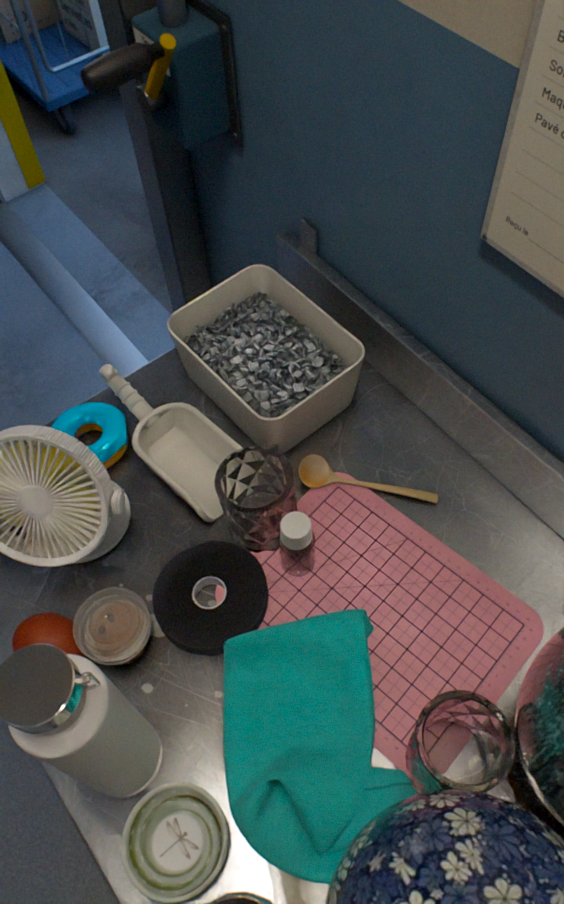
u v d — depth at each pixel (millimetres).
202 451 900
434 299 807
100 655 707
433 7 588
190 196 1160
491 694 735
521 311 704
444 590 795
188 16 848
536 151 574
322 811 655
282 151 890
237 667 746
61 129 2690
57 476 737
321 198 878
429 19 598
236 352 920
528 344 722
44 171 2564
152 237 2366
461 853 488
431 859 488
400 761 705
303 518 746
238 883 659
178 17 829
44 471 712
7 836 1458
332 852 657
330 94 755
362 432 911
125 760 607
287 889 654
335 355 914
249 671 749
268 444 868
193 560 802
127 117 1057
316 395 832
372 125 728
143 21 846
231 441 845
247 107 899
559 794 533
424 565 811
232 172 1026
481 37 567
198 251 1253
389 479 874
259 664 751
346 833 661
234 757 707
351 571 811
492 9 545
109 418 896
